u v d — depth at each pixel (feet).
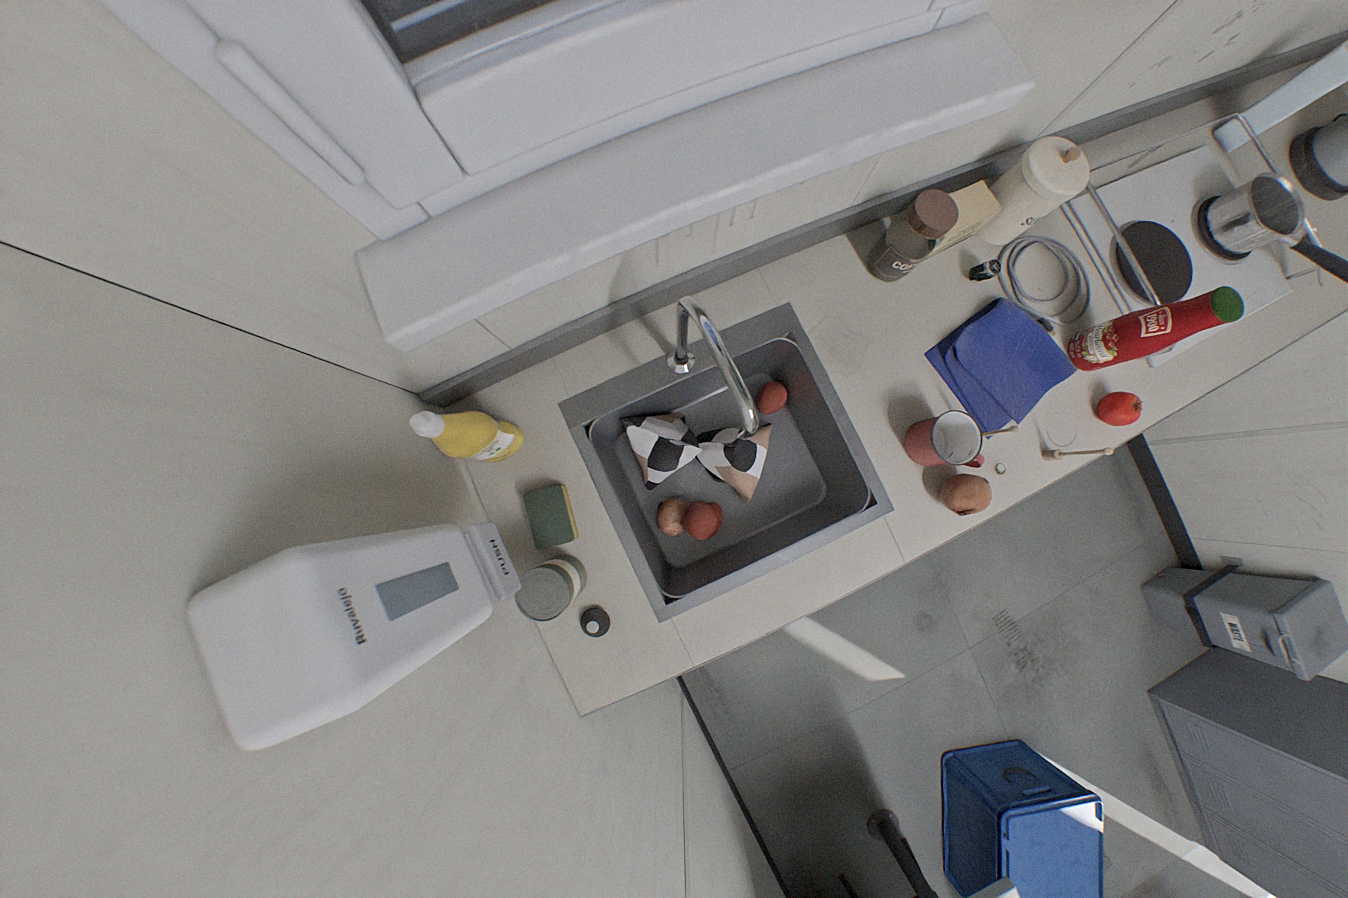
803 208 1.790
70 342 0.630
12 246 0.607
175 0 0.437
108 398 0.661
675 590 2.065
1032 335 2.005
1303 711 3.505
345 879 0.685
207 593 0.634
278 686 0.614
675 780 2.810
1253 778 3.663
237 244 0.808
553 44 0.675
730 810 3.897
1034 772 4.119
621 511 2.019
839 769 4.653
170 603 0.636
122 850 0.447
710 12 0.721
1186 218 2.122
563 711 1.830
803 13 0.792
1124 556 4.851
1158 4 1.261
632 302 1.905
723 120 1.012
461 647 1.375
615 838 1.680
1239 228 1.938
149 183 0.621
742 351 2.081
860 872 4.543
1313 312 2.119
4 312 0.549
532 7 0.674
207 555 0.730
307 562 0.667
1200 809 4.442
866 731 4.690
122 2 0.414
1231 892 4.462
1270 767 3.465
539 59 0.683
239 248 0.819
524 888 1.078
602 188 0.995
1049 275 2.127
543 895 1.129
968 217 1.882
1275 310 2.118
